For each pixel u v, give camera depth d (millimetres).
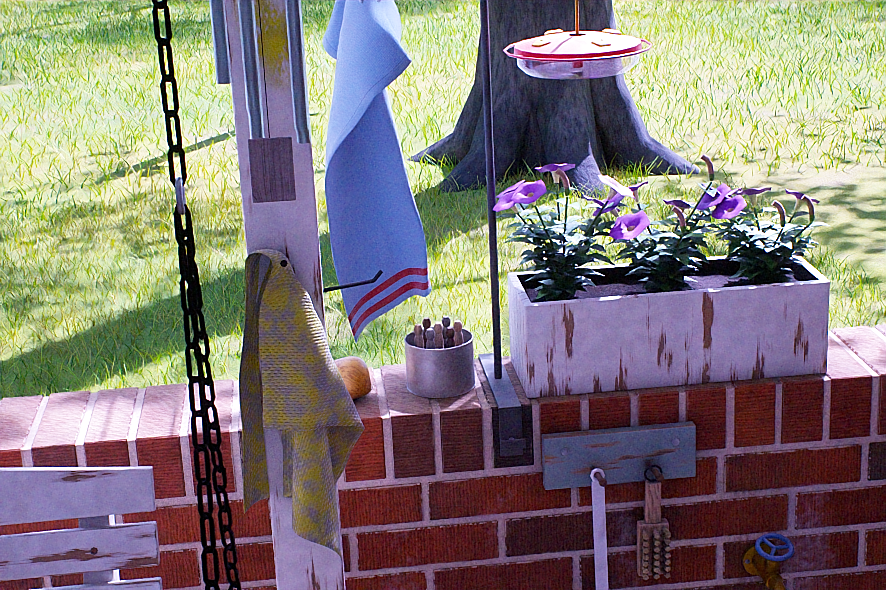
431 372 2188
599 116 7838
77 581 2168
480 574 2234
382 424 2147
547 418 2170
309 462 1852
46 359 5527
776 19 13132
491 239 2180
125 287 6314
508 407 2143
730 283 2260
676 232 2196
